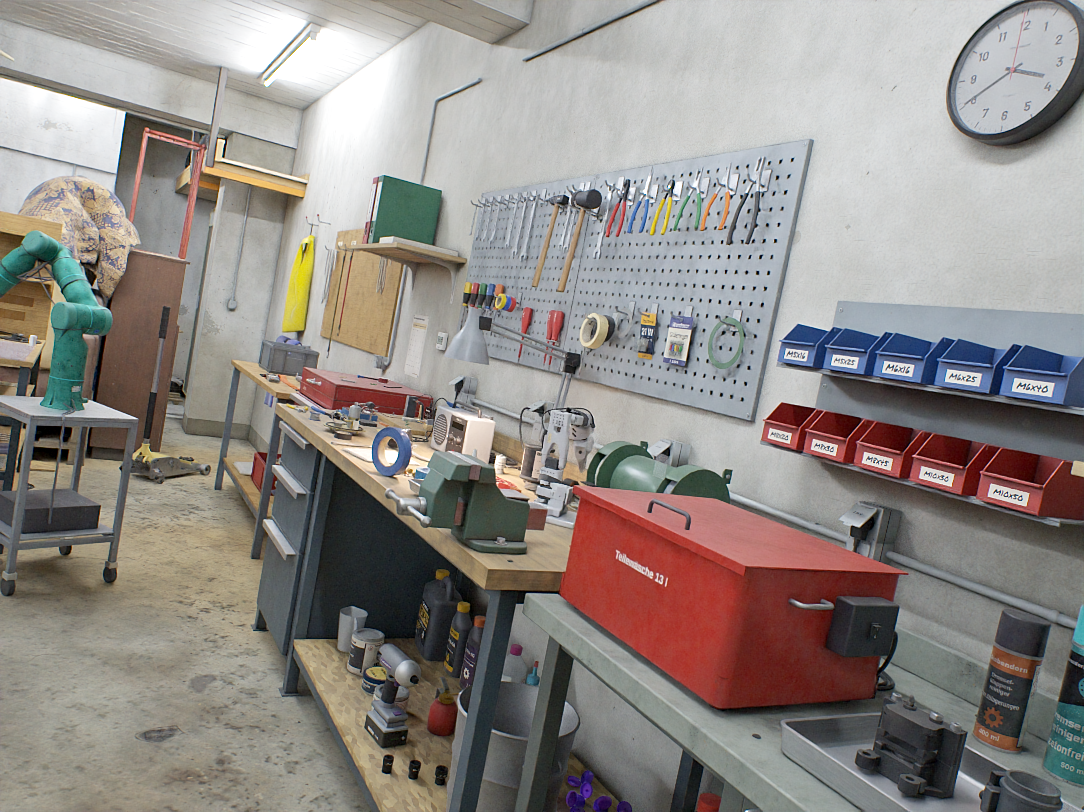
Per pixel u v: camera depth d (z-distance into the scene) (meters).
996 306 1.472
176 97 6.626
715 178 2.172
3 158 7.643
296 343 5.710
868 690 1.284
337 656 2.705
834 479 1.730
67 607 3.158
